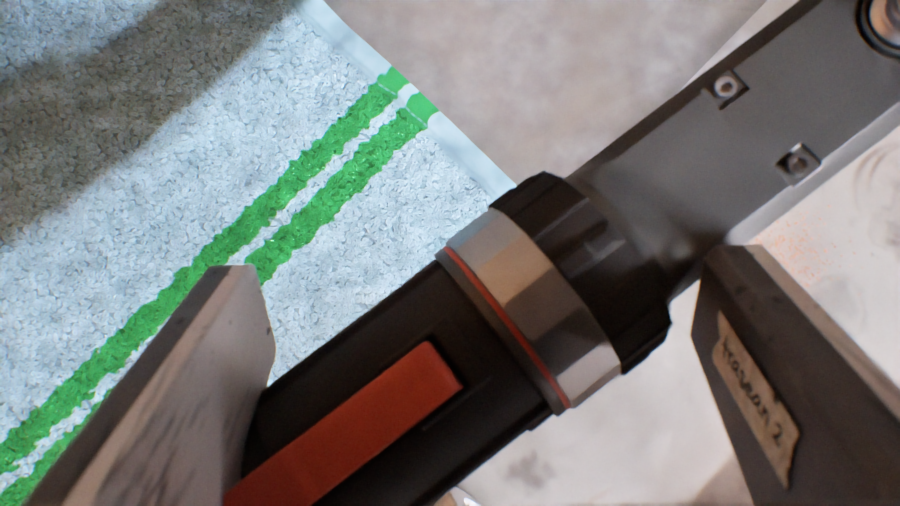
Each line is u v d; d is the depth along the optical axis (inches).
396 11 10.35
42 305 9.52
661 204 4.37
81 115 9.76
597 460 44.37
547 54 10.43
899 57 4.49
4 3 9.83
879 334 46.16
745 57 4.53
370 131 9.99
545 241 3.97
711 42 10.60
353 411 3.78
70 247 9.60
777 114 4.42
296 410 3.99
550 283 3.87
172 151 9.79
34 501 2.54
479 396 3.90
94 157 9.72
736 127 4.43
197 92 9.88
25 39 9.80
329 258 9.81
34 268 9.55
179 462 3.21
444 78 10.31
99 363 9.50
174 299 9.63
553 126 10.35
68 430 9.42
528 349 3.87
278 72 9.98
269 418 4.04
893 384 2.86
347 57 10.06
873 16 4.49
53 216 9.62
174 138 9.81
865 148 4.44
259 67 9.97
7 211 9.59
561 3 10.51
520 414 4.06
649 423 44.76
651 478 44.48
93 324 9.53
